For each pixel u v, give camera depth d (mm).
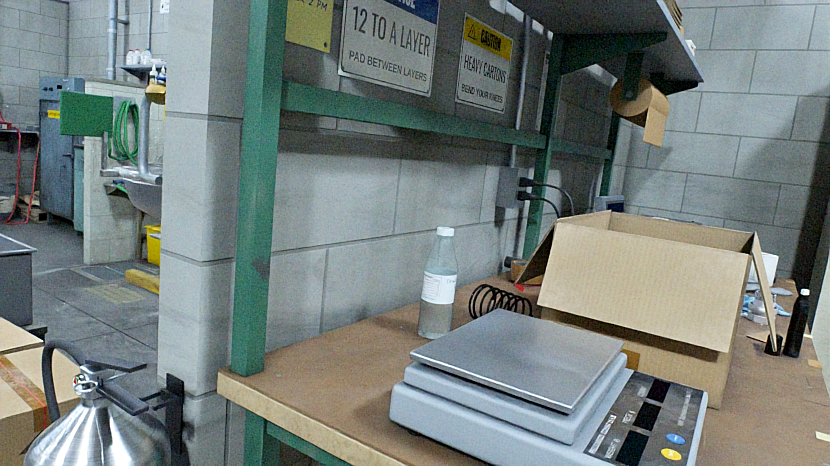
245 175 728
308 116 871
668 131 2740
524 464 563
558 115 1849
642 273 841
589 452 541
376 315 1135
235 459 868
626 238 866
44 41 5931
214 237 760
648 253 844
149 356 2754
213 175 740
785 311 1495
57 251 4587
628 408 649
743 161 2566
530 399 570
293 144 854
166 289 802
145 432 716
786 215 2485
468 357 650
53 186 5329
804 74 2404
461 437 602
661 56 1732
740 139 2566
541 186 1639
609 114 2402
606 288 862
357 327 1016
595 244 888
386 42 999
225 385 772
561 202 2043
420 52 1096
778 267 2519
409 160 1136
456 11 1187
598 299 864
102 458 652
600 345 741
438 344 683
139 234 4533
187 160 748
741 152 2568
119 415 703
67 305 3342
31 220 5635
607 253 875
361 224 1037
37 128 5847
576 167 2125
